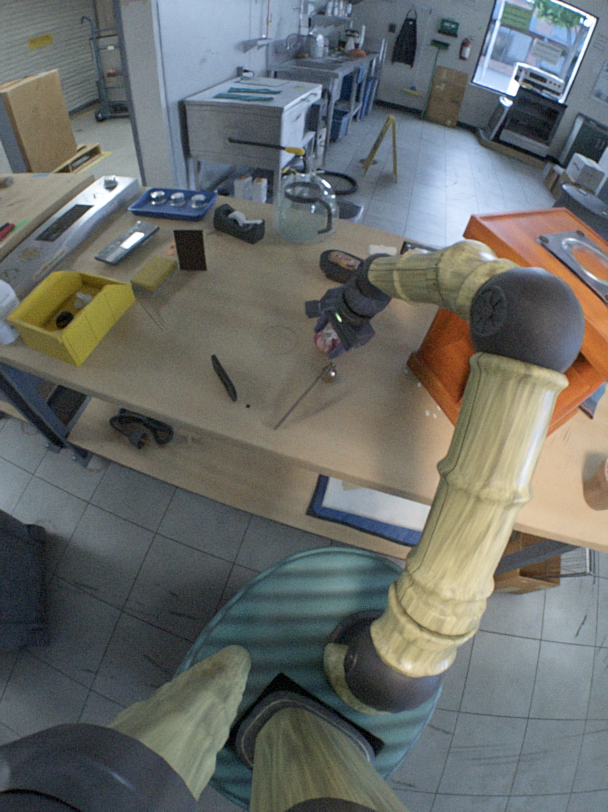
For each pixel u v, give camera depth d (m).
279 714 0.375
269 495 1.280
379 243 1.009
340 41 3.608
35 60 3.195
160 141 1.804
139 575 1.272
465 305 0.309
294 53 2.798
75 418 1.388
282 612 0.493
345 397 0.716
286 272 0.903
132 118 1.689
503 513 0.270
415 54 3.981
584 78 3.278
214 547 1.357
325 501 1.252
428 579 0.299
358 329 0.636
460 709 1.067
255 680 0.439
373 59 3.818
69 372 0.703
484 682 1.120
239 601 0.501
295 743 0.261
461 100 4.255
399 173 3.241
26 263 0.817
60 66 3.612
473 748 0.981
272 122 1.695
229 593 1.271
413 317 0.851
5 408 1.369
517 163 4.093
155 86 1.516
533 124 3.849
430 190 3.096
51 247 0.855
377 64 4.280
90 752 0.054
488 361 0.262
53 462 1.472
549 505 0.620
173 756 0.083
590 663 1.129
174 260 0.855
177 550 1.338
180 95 1.705
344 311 0.611
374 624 0.357
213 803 0.856
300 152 1.738
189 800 0.060
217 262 0.909
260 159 1.903
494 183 3.469
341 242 0.994
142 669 1.092
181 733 0.102
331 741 0.294
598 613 1.246
